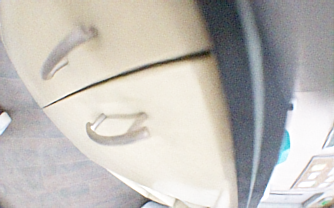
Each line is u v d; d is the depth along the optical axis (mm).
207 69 74
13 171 355
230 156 122
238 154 82
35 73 206
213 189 207
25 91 450
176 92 95
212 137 113
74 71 129
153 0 56
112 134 205
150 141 164
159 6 58
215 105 89
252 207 157
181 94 94
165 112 114
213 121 100
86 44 94
